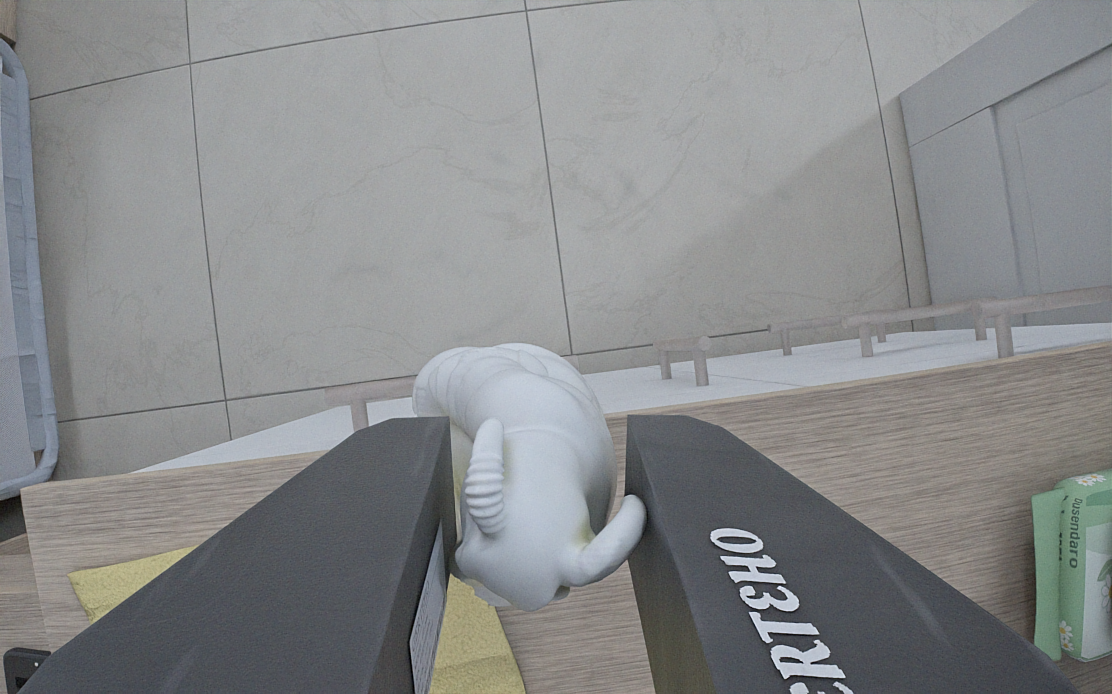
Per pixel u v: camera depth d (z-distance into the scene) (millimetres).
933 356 515
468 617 322
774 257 1075
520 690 324
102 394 1080
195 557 74
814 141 1073
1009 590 328
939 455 327
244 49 1074
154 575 323
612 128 1074
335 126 1075
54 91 1076
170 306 1079
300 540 77
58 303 1079
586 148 1074
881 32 1071
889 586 66
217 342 1080
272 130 1075
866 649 58
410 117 1074
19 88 997
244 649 60
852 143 1073
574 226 1075
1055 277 783
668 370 663
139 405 1080
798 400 327
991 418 327
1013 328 709
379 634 62
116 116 1076
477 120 1074
